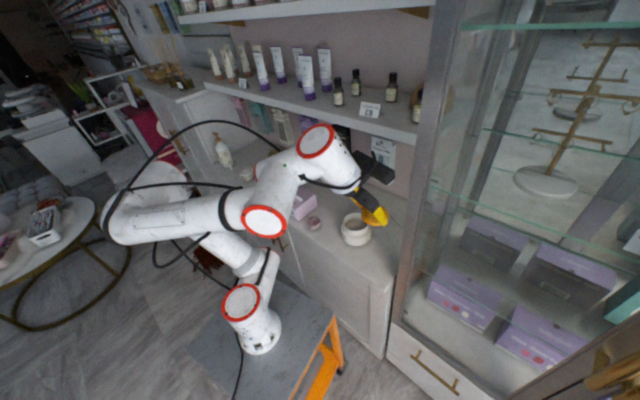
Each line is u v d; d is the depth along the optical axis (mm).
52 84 8792
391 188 1074
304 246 1139
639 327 368
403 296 797
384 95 806
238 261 785
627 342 391
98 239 2299
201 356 833
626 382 399
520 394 646
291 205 442
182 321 1609
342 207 1066
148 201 592
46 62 10296
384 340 1088
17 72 11973
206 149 1456
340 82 745
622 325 387
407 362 1063
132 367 1439
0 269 1436
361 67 862
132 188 567
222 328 894
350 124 723
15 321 1624
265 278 810
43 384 1435
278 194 420
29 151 3009
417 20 668
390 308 923
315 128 468
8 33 9381
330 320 867
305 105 833
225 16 862
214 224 449
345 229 889
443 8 328
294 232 1110
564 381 521
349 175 493
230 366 798
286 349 814
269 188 424
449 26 334
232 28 1254
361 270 826
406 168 960
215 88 1225
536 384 585
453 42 344
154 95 1589
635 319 370
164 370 1404
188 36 1647
